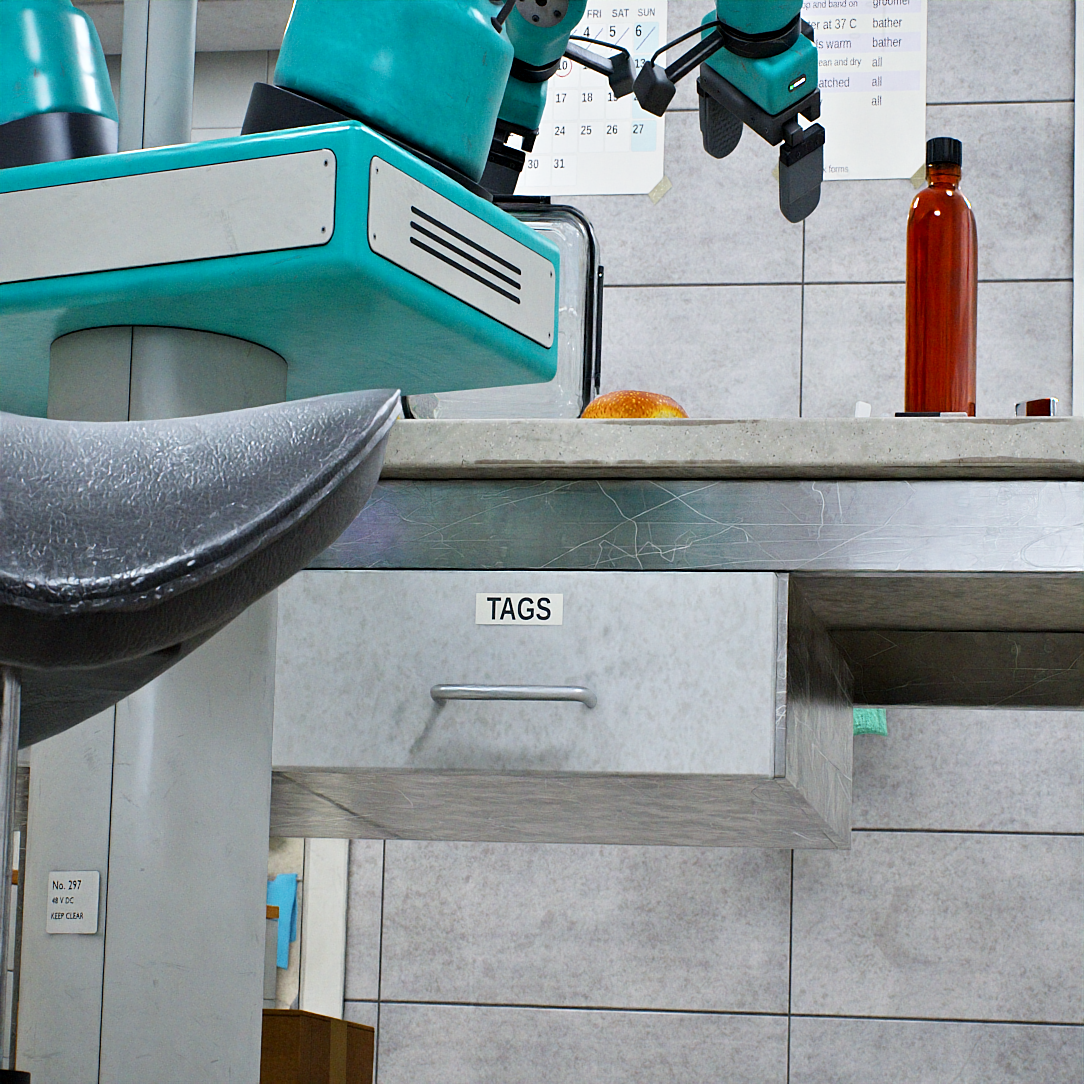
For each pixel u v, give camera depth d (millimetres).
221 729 2245
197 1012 2214
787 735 2705
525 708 2725
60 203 2232
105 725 2227
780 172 2680
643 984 4638
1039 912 4538
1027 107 4690
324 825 3149
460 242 2236
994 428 2665
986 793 4575
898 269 4698
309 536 1468
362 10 2233
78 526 1401
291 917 11059
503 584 2743
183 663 2235
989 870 4560
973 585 3130
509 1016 4671
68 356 2286
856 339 4697
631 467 2726
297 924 11101
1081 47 4674
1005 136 4691
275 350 2309
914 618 3303
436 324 2224
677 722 2698
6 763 1516
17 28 2402
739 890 4628
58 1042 2210
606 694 2713
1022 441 2659
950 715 4599
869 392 4683
